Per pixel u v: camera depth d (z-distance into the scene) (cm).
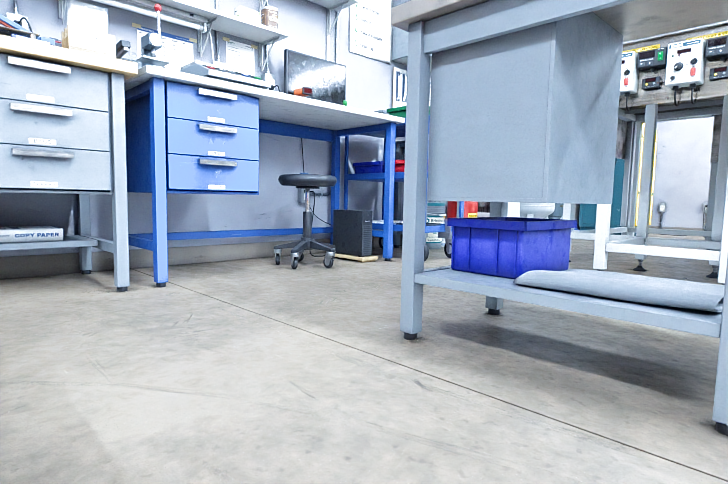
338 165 328.1
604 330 143.6
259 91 217.6
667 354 121.6
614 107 128.2
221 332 133.5
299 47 309.5
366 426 79.8
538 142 104.4
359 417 83.1
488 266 125.3
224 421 80.6
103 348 117.6
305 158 320.1
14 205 210.2
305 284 210.7
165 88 193.8
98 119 176.2
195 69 210.1
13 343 120.2
